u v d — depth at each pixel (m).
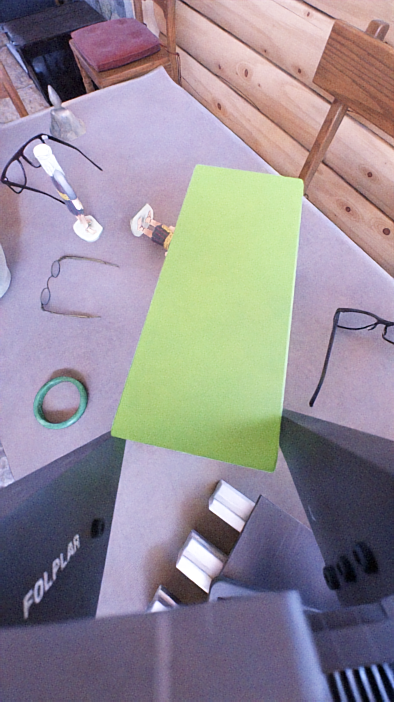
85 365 0.349
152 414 0.109
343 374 0.341
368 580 0.058
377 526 0.053
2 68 0.643
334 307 0.377
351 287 0.388
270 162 1.301
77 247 0.420
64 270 0.404
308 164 0.733
